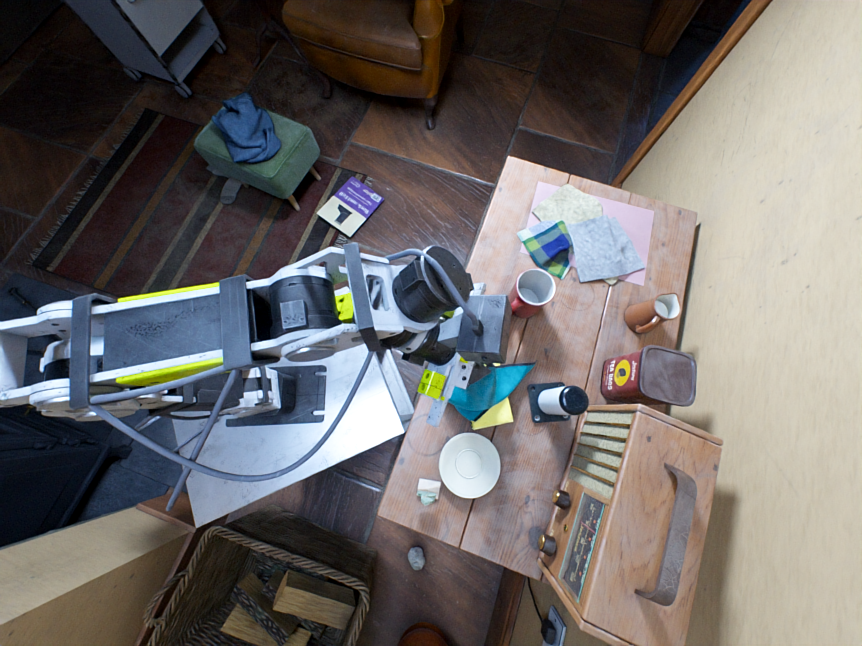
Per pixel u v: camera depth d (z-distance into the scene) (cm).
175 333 25.0
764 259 55.8
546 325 67.8
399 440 131.6
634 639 38.4
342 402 67.8
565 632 74.2
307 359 28.1
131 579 88.4
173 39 158.0
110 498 123.9
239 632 100.0
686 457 43.8
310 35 136.2
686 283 74.7
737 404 51.4
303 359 27.8
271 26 169.8
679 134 104.9
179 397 36.7
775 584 38.4
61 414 27.3
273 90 179.2
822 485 37.2
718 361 58.0
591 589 39.7
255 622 103.0
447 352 36.7
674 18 172.1
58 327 25.3
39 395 22.4
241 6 196.1
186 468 26.3
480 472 59.4
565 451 61.3
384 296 28.6
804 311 46.1
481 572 119.6
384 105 177.3
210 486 63.3
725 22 184.0
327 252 25.6
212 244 152.3
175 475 126.3
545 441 61.7
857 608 31.3
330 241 154.0
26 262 150.0
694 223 74.8
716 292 64.3
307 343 24.9
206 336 25.2
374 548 121.2
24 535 100.4
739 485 46.6
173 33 157.1
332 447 65.5
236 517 123.4
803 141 56.3
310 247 153.1
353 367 69.8
